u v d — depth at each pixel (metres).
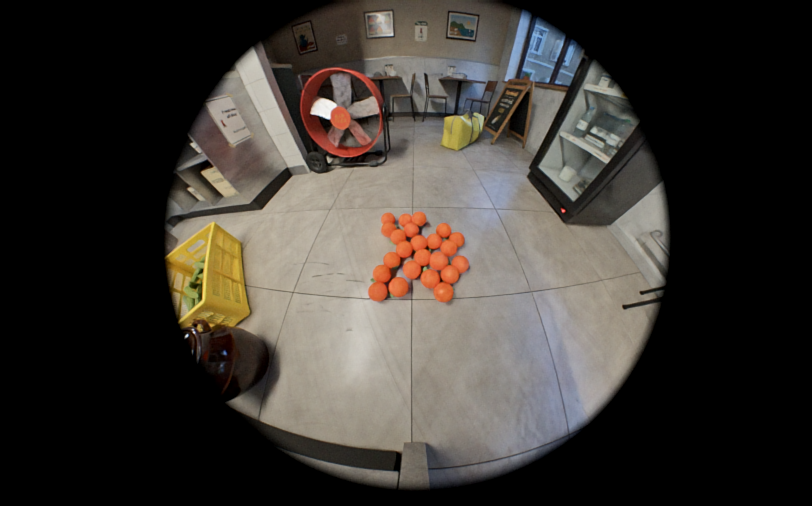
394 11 1.308
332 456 0.213
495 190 1.033
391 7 1.260
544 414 0.296
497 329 0.486
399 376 0.400
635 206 0.622
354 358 0.427
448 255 0.638
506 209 0.905
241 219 0.845
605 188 0.551
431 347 0.457
